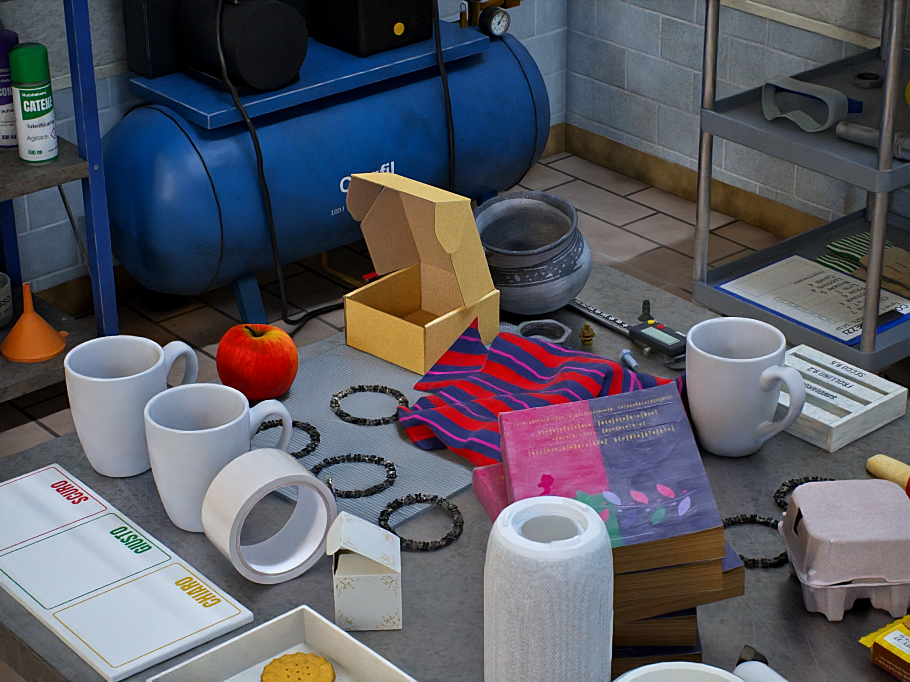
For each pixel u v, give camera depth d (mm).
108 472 1725
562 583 1303
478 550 1621
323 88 3715
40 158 3404
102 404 1681
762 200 4286
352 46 3841
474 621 1532
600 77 4563
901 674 1449
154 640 1500
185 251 3608
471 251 1878
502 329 1968
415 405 1814
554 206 2008
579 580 1307
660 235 4292
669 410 1553
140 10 3686
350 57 3839
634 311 2010
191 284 3682
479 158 3971
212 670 1449
